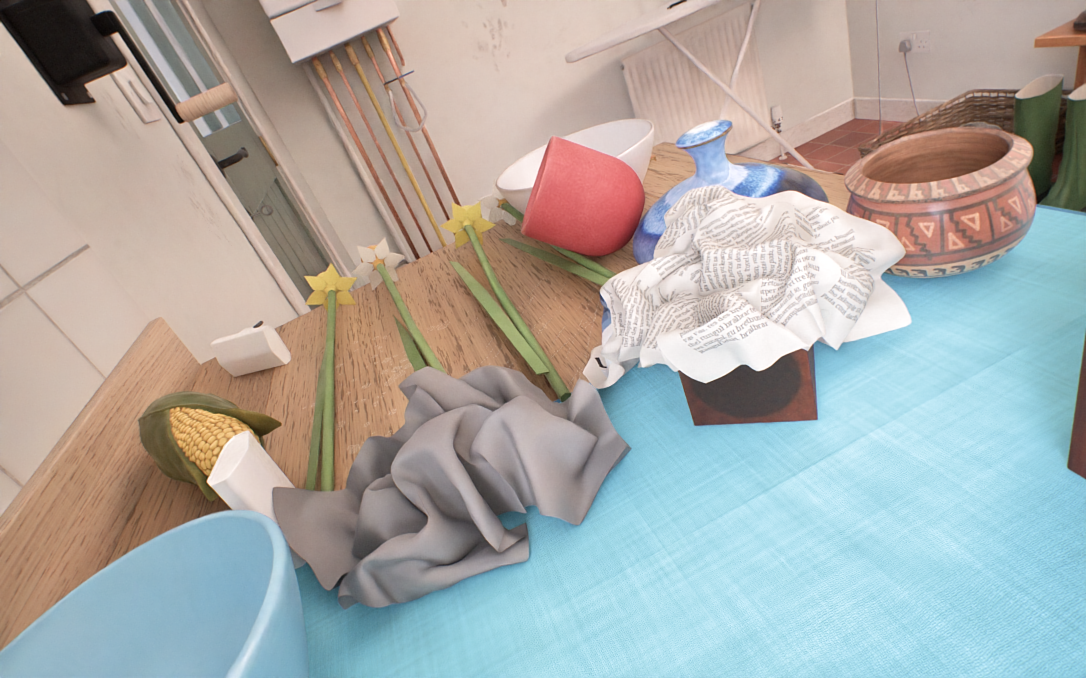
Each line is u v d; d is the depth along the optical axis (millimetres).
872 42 2734
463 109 2455
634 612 218
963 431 230
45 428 405
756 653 190
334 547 298
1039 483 202
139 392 511
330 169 2395
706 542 231
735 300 219
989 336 265
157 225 770
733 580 214
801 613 196
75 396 449
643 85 2574
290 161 2233
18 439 378
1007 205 271
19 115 582
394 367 465
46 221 524
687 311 262
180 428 378
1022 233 279
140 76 988
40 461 386
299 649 214
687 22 2585
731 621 202
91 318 517
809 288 218
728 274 251
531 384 348
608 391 334
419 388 310
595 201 431
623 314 308
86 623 257
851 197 318
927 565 194
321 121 2315
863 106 2934
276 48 2174
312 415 448
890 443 237
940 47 2446
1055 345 247
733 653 193
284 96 2244
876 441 241
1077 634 164
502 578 253
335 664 247
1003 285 288
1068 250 292
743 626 199
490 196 633
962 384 248
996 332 265
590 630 218
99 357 501
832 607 194
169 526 391
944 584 187
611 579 233
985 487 208
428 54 2332
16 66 622
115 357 523
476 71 2410
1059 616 169
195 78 1742
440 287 573
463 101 2442
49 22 654
